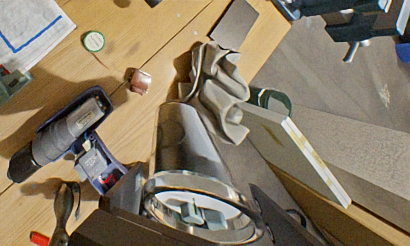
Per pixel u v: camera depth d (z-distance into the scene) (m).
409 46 1.651
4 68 0.219
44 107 0.240
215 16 0.323
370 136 0.728
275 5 0.355
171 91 0.278
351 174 0.685
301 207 1.172
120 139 0.249
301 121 0.994
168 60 0.288
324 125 0.895
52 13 0.246
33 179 0.220
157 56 0.286
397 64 1.708
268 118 0.854
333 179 0.777
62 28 0.255
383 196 0.608
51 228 0.212
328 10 0.305
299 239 0.053
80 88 0.254
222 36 0.308
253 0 0.349
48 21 0.247
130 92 0.266
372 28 0.259
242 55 0.317
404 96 1.632
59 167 0.228
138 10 0.297
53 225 0.213
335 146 0.792
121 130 0.252
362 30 0.281
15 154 0.193
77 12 0.277
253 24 0.326
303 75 1.425
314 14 0.329
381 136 0.701
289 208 1.165
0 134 0.221
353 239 0.843
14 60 0.224
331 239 1.096
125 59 0.275
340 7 0.287
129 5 0.296
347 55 0.303
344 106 1.445
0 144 0.222
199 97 0.251
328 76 1.478
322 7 0.310
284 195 1.178
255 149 1.210
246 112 0.996
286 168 1.015
